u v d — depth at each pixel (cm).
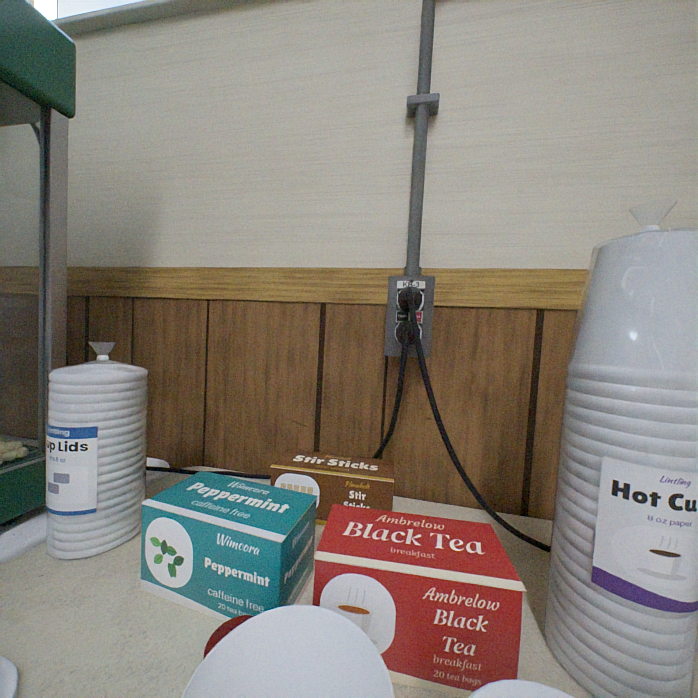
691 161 36.9
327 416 47.3
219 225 50.2
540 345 40.8
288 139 47.3
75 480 28.1
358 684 13.6
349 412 46.5
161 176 52.2
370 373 45.7
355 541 22.1
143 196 53.1
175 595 24.7
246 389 50.0
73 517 28.4
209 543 23.5
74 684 18.9
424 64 40.7
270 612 14.7
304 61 46.3
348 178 45.5
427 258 43.6
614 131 38.4
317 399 47.5
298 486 36.0
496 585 18.7
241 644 13.8
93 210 55.4
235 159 49.2
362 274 45.1
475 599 18.9
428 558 20.7
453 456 31.9
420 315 39.1
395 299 40.0
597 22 38.4
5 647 20.8
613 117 38.4
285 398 48.6
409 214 42.5
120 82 53.2
